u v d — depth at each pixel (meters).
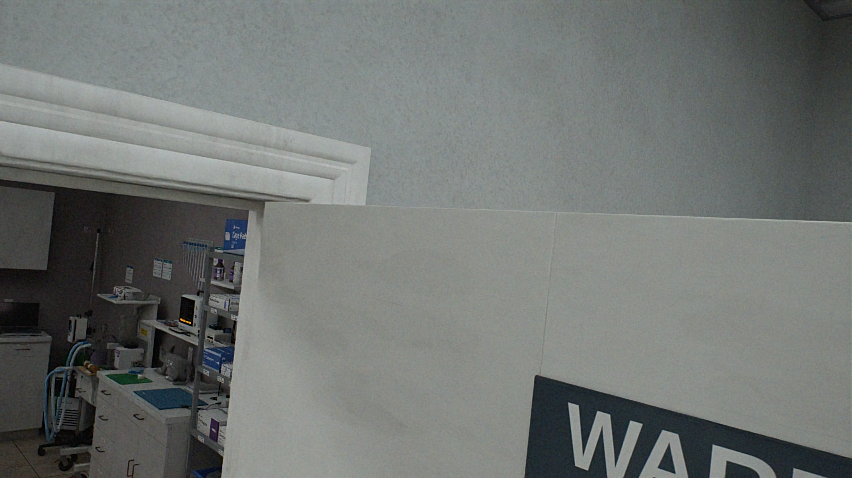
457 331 0.447
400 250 0.497
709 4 1.341
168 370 4.451
